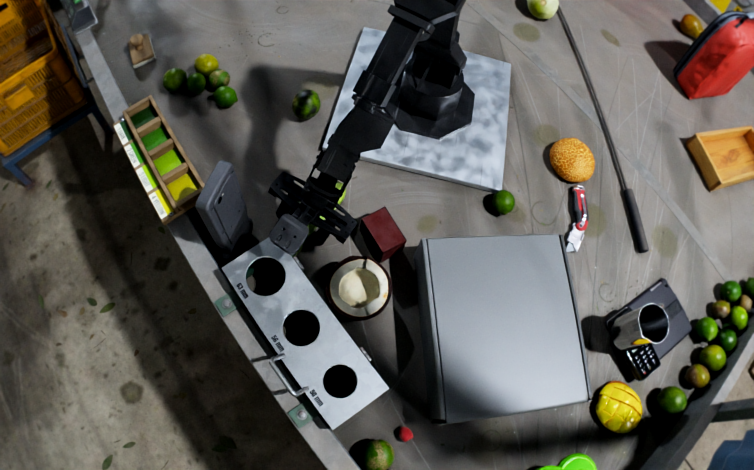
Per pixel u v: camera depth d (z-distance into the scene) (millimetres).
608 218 919
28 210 1505
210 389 1358
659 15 1266
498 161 920
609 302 844
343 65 999
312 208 677
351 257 768
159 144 782
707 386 773
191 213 826
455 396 668
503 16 1132
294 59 993
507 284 748
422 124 924
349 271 759
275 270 797
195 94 914
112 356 1352
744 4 1687
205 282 710
